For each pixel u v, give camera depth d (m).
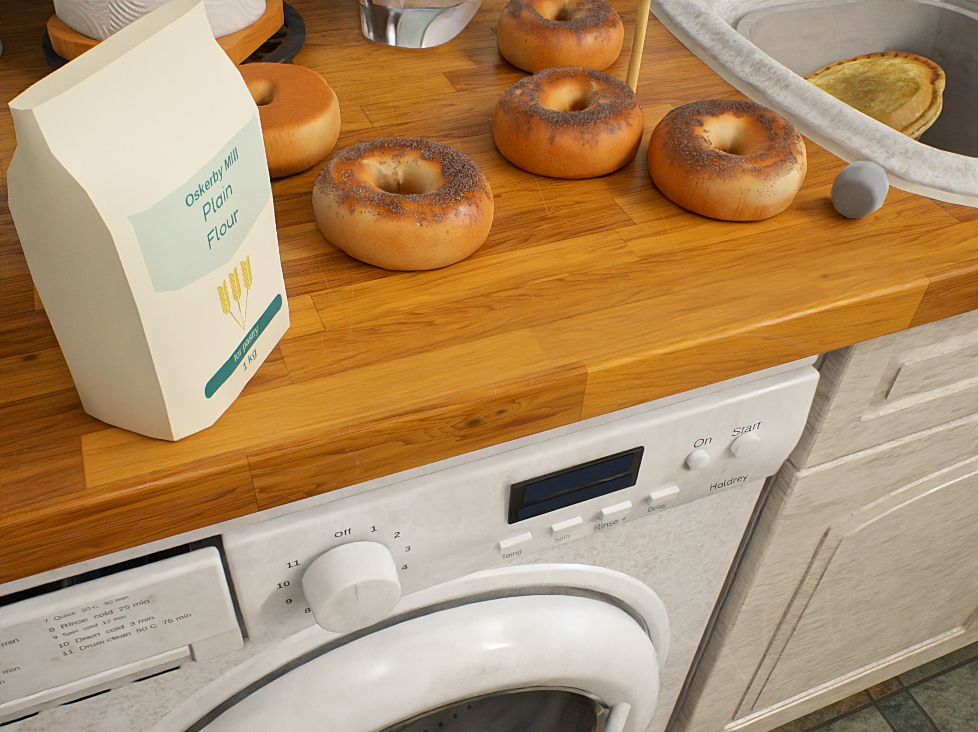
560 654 0.638
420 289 0.508
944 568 0.958
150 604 0.477
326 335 0.476
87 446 0.413
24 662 0.469
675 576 0.737
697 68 0.735
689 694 0.951
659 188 0.587
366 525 0.509
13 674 0.472
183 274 0.365
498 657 0.609
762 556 0.757
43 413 0.427
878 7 0.932
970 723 1.288
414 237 0.498
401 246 0.500
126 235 0.338
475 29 0.772
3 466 0.402
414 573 0.559
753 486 0.686
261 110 0.571
